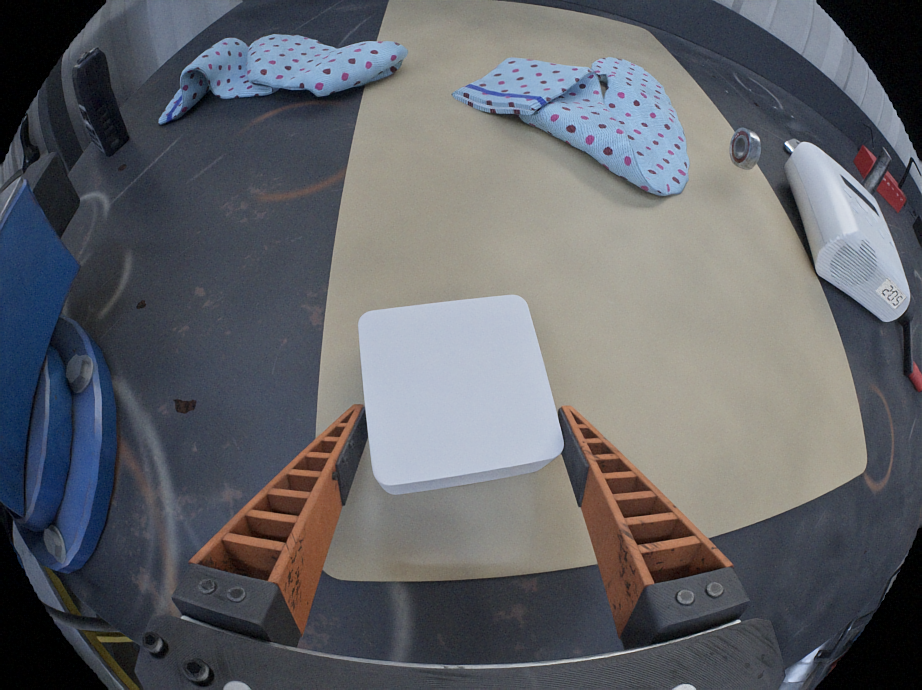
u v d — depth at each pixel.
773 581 0.155
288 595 0.079
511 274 0.221
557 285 0.221
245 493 0.164
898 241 0.337
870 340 0.235
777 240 0.262
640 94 0.289
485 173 0.255
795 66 0.406
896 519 0.161
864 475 0.182
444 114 0.282
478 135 0.273
